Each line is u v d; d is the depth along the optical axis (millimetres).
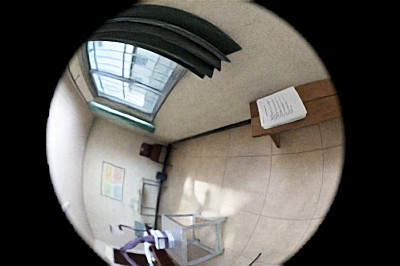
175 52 321
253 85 562
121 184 2200
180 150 2537
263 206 623
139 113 1548
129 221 1991
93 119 1787
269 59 304
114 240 1199
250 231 571
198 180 1572
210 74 427
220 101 862
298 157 496
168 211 2087
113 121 2105
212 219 887
